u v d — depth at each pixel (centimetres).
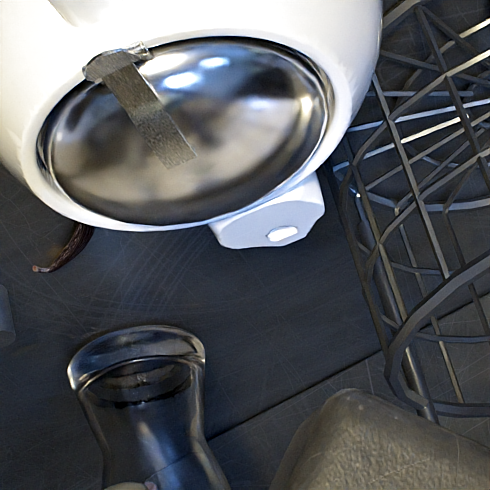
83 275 52.0
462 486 10.7
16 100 24.5
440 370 63.6
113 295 54.2
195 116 24.0
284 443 68.7
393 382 42.0
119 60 22.5
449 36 42.1
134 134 24.1
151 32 22.9
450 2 41.3
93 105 23.8
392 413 10.9
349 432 10.7
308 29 24.2
